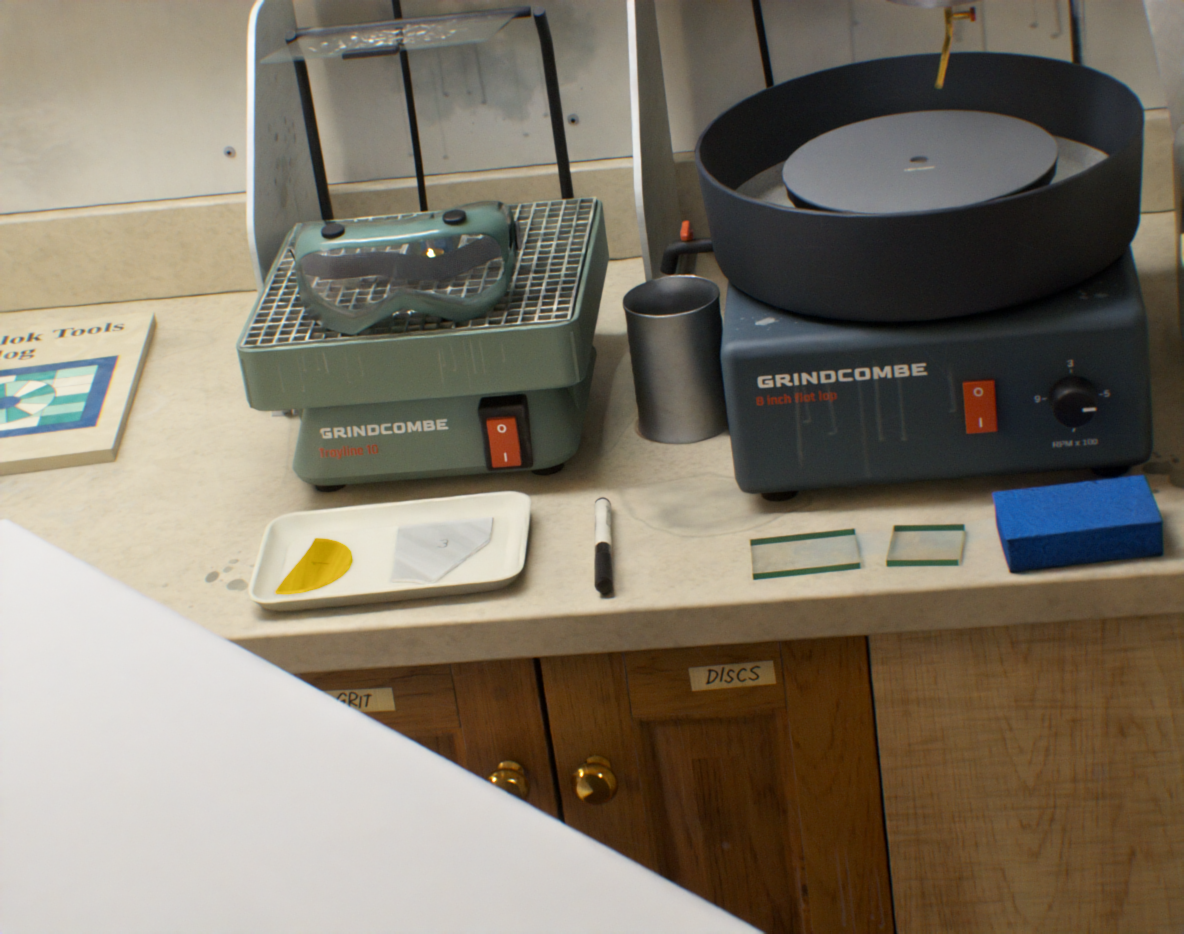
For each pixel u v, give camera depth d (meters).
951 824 2.035
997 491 2.034
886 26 2.406
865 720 2.001
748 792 2.040
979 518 2.001
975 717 1.992
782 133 2.209
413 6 2.433
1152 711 1.978
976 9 2.392
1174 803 2.011
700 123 2.460
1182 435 2.074
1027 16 2.391
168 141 2.510
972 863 2.049
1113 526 1.910
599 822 2.060
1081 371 1.977
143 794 1.350
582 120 2.468
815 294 1.991
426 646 1.980
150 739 1.395
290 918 1.243
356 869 1.270
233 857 1.292
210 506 2.177
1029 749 2.001
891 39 2.411
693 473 2.121
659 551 2.019
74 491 2.232
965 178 2.040
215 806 1.332
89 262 2.555
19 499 2.232
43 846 1.321
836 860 2.058
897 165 2.080
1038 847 2.038
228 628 2.000
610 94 2.455
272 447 2.257
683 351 2.133
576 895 1.231
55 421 2.326
